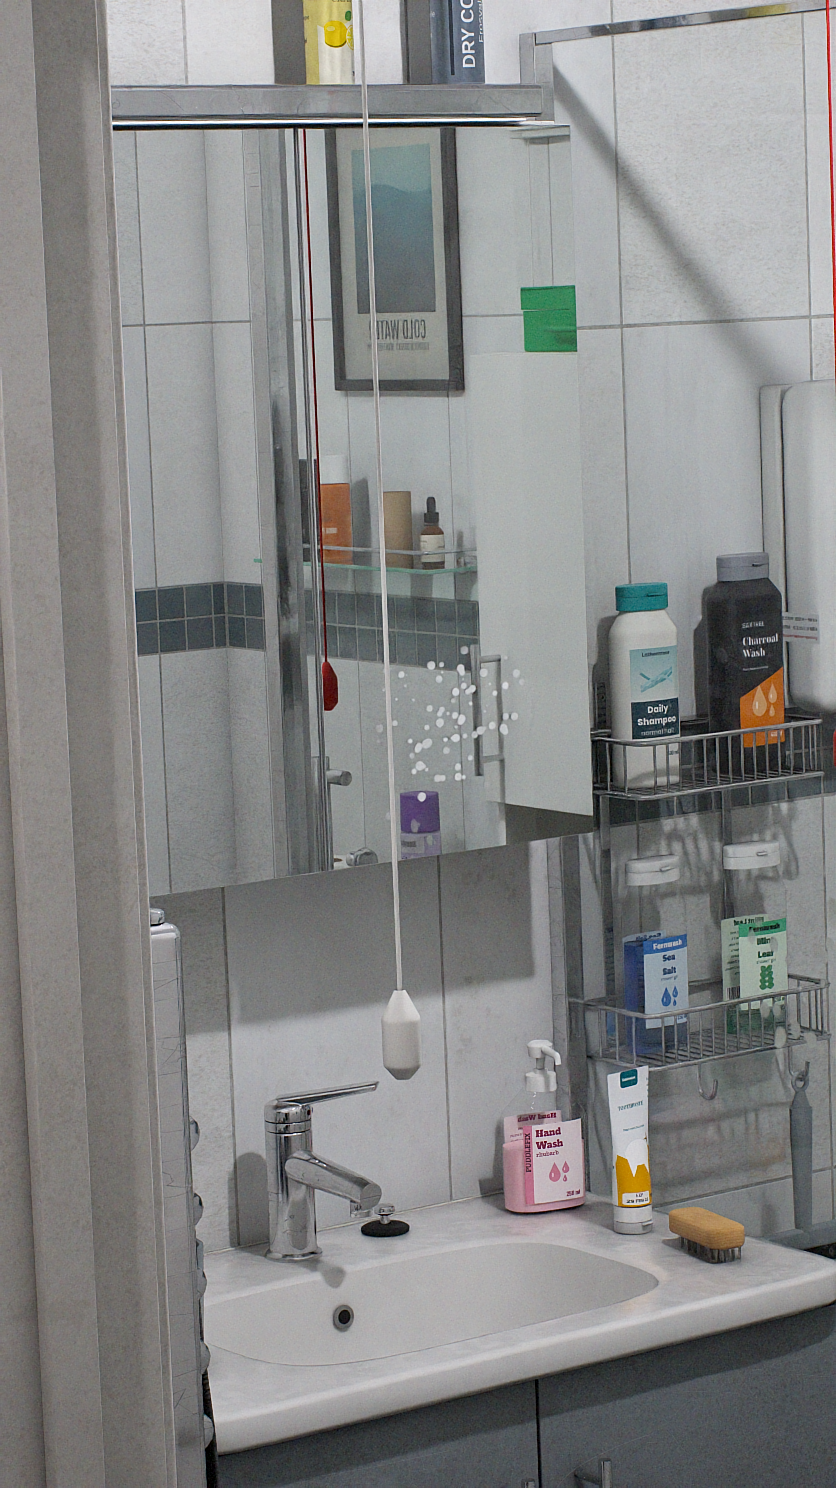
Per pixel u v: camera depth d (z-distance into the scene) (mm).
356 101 3392
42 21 1861
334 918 3661
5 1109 1897
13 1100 1899
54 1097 1899
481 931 3765
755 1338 3430
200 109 3298
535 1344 3259
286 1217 3556
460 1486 3247
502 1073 3794
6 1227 1902
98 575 1904
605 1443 3337
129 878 1928
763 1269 3468
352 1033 3684
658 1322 3333
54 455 1884
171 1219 2067
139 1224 1948
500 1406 3266
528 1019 3808
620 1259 3531
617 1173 3606
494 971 3778
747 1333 3424
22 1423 1916
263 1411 3099
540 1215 3699
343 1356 3525
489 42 3687
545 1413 3295
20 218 1849
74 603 1897
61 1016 1897
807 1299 3435
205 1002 3582
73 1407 1919
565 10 3737
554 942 3809
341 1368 3205
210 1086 3593
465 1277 3600
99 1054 1926
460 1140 3770
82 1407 1922
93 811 1913
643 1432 3362
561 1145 3701
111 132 1896
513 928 3788
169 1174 2064
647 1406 3362
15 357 1853
